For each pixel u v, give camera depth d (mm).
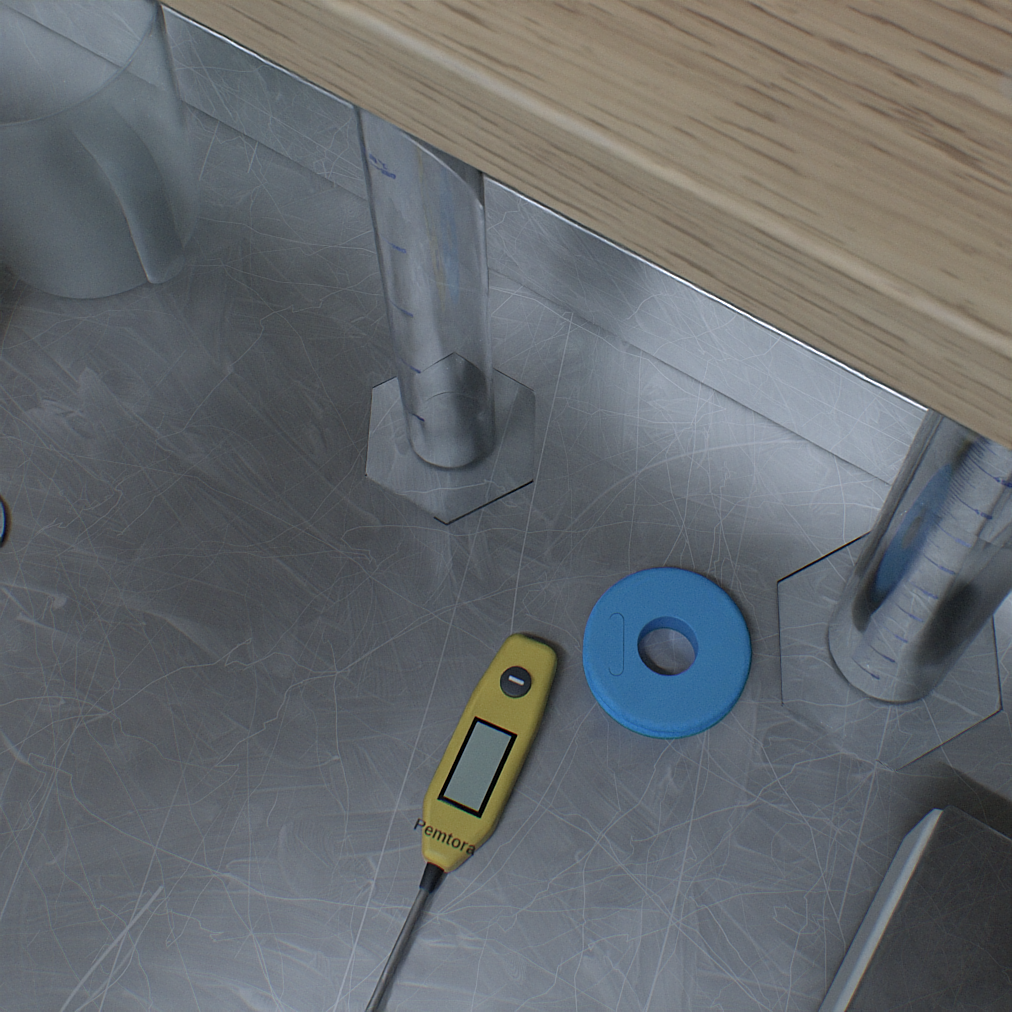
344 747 693
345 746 694
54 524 737
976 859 605
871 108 258
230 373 774
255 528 738
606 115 257
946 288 243
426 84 269
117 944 655
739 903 667
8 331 782
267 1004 646
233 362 776
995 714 705
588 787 688
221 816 679
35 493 744
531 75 260
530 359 780
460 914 663
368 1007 637
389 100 280
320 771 689
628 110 257
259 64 764
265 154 831
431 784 672
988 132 256
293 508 743
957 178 252
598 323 785
